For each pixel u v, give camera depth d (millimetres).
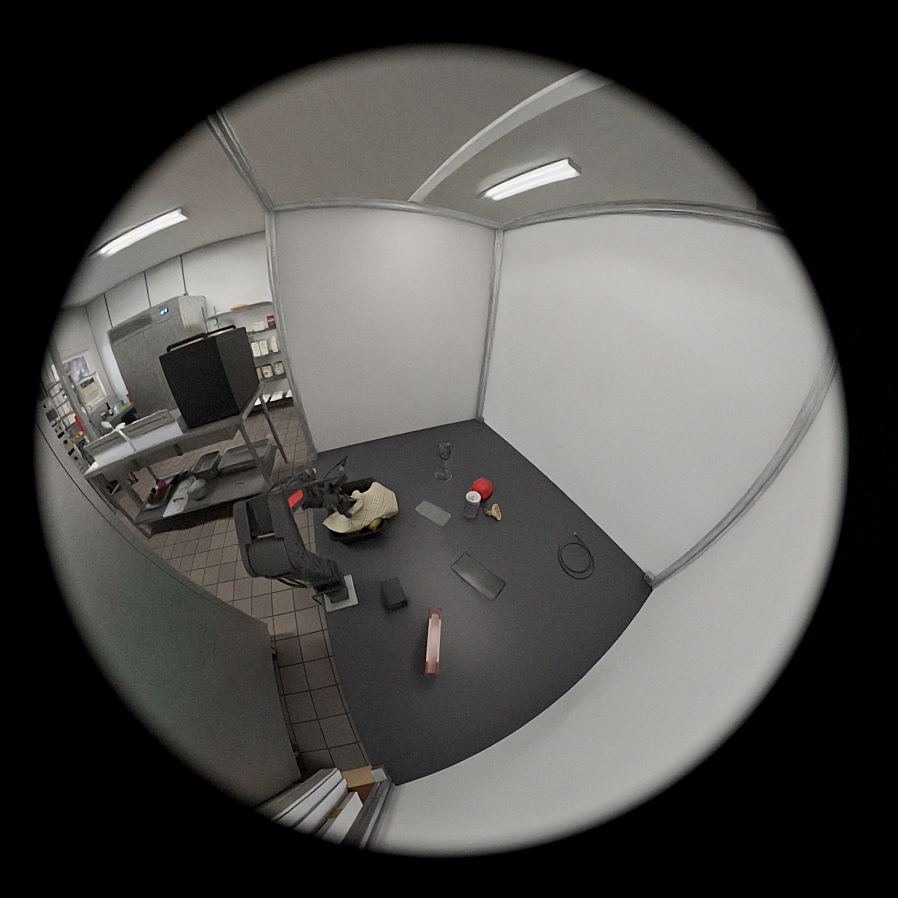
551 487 903
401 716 287
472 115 450
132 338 1032
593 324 578
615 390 581
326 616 463
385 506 703
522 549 667
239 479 1480
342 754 416
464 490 879
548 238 577
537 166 865
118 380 1350
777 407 160
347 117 398
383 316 815
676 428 424
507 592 552
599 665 333
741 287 158
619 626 422
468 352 1084
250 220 1308
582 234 463
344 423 1011
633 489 582
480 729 265
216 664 347
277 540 250
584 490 778
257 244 1777
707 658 97
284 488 266
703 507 365
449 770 179
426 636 452
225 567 1085
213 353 834
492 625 477
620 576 552
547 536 705
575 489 819
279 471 1959
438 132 621
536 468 1003
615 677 237
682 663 130
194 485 1262
